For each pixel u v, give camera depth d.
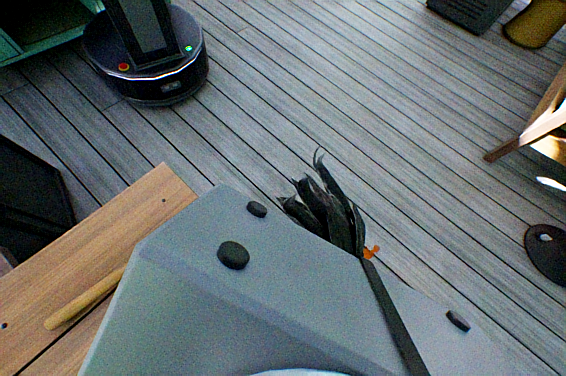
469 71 1.829
